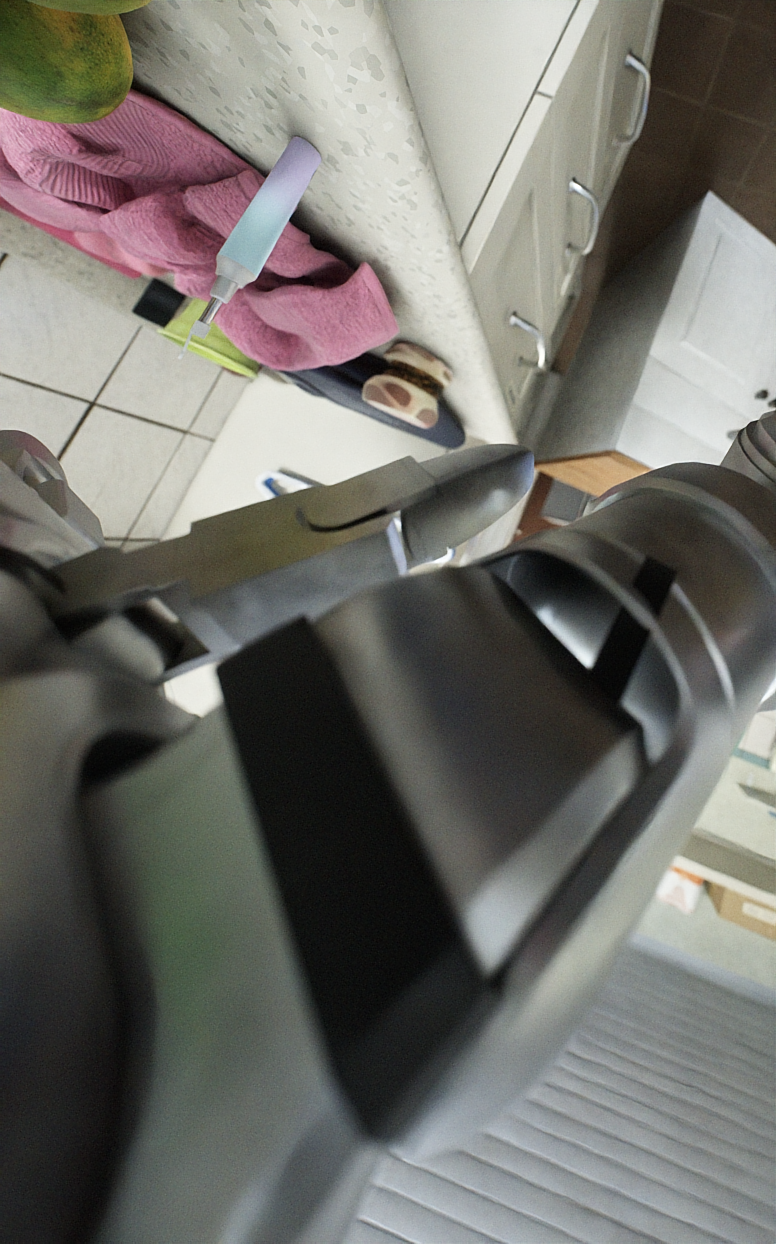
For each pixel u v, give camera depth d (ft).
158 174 0.860
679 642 0.216
